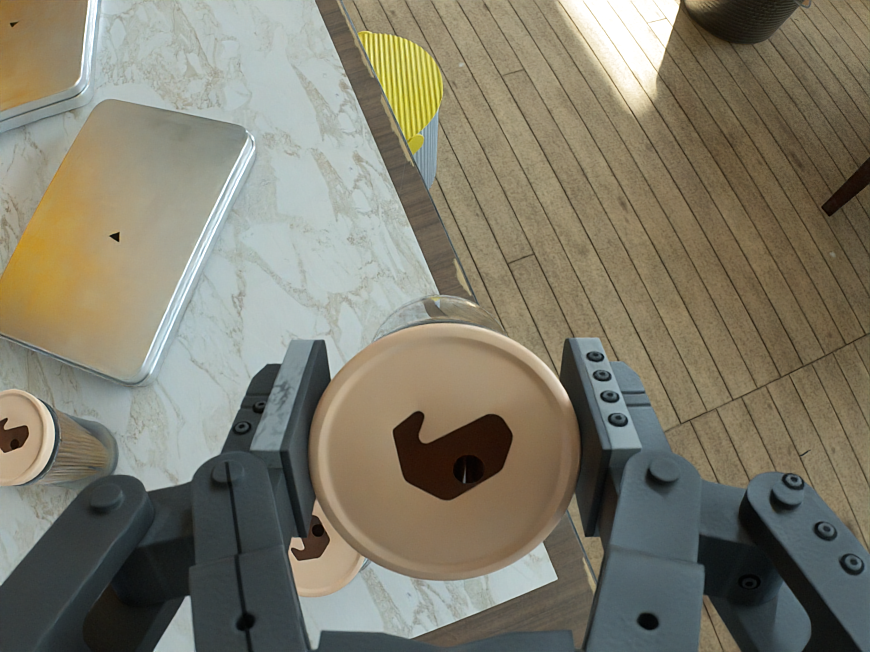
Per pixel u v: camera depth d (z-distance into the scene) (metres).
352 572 0.264
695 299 1.169
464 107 1.312
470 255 1.205
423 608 0.336
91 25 0.454
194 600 0.067
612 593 0.068
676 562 0.072
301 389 0.113
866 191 1.241
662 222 1.220
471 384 0.111
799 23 1.394
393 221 0.409
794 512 0.082
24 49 0.440
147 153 0.401
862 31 1.392
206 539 0.081
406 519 0.115
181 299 0.378
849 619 0.066
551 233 1.216
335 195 0.416
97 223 0.386
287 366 0.119
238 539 0.081
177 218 0.385
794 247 1.200
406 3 1.414
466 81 1.334
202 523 0.084
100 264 0.377
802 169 1.257
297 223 0.410
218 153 0.399
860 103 1.316
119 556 0.081
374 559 0.116
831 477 1.056
